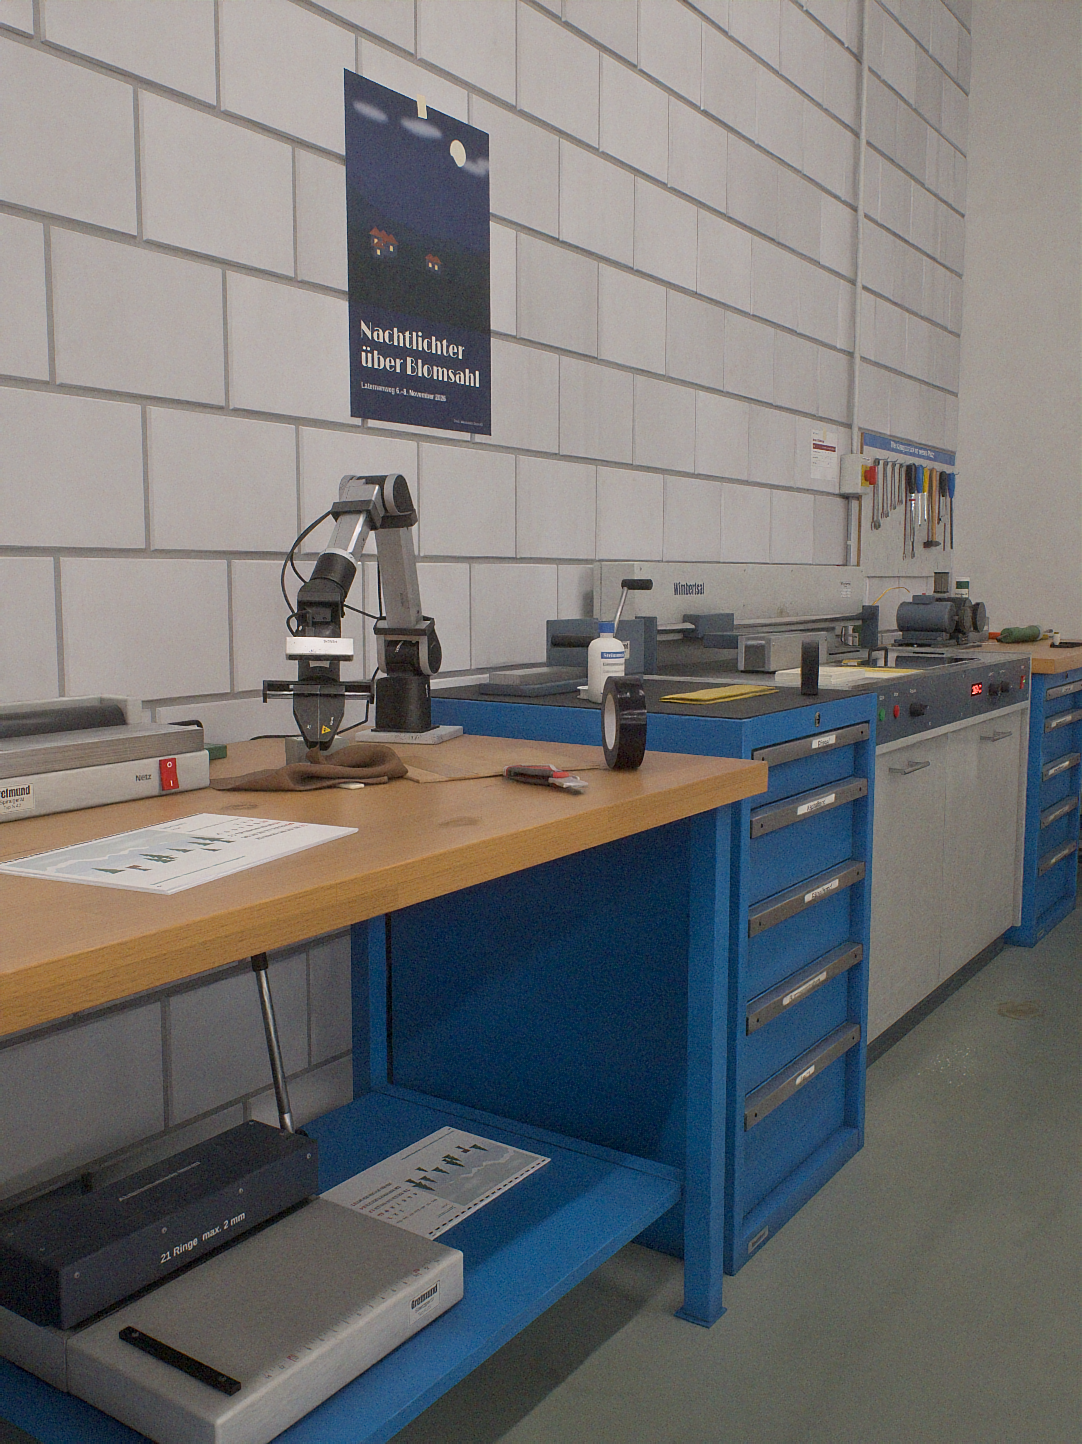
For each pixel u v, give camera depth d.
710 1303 1.937
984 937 3.617
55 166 1.794
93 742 1.493
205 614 2.064
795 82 3.745
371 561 2.388
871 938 2.853
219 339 2.053
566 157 2.813
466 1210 1.851
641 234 3.092
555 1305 1.991
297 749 1.784
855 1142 2.508
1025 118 4.953
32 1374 1.476
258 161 2.096
